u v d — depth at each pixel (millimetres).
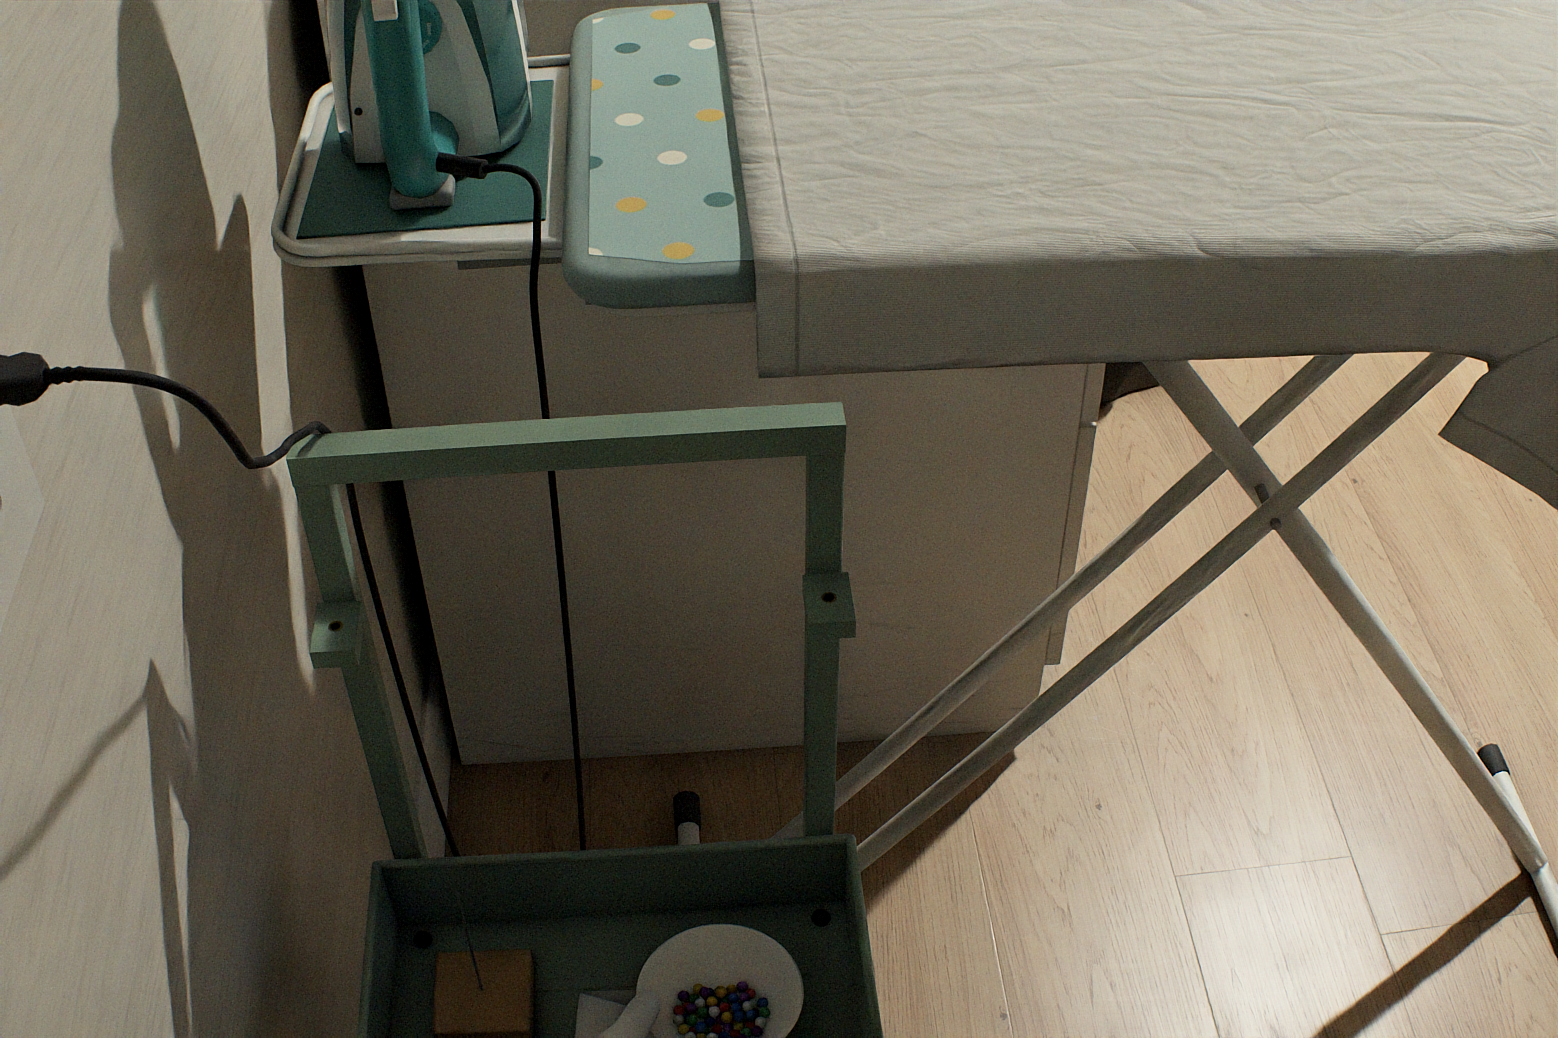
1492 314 862
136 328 806
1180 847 1611
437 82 909
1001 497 1515
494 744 1695
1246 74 990
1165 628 1838
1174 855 1604
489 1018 975
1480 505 1979
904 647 1638
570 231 872
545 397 938
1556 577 1878
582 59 1022
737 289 841
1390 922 1529
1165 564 1915
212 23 961
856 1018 995
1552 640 1801
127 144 796
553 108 1003
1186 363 1099
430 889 1027
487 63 953
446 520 1490
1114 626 1842
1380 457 2051
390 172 880
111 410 763
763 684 1660
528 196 921
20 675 630
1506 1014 1440
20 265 650
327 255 882
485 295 1334
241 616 983
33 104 665
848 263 830
